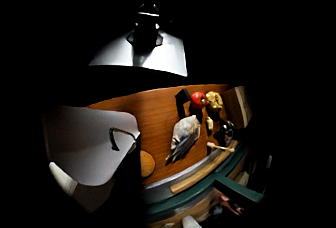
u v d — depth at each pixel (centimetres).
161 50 30.9
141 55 27.4
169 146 21.1
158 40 30.8
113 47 23.9
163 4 64.0
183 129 17.9
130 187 15.2
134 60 26.1
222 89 33.8
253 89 59.4
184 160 21.7
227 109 30.5
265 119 25.3
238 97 24.2
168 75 32.5
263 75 41.9
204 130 25.7
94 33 30.4
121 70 27.5
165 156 20.2
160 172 18.9
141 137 19.3
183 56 34.4
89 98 42.1
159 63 29.1
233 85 40.2
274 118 19.3
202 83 98.4
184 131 17.8
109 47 23.3
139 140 19.0
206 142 25.2
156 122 21.2
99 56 21.4
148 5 11.8
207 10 55.9
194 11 58.6
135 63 26.0
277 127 17.2
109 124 6.3
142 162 16.8
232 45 62.4
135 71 29.3
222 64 50.7
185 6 60.0
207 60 115.4
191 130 18.1
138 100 20.7
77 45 16.4
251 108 29.8
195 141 23.9
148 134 20.0
